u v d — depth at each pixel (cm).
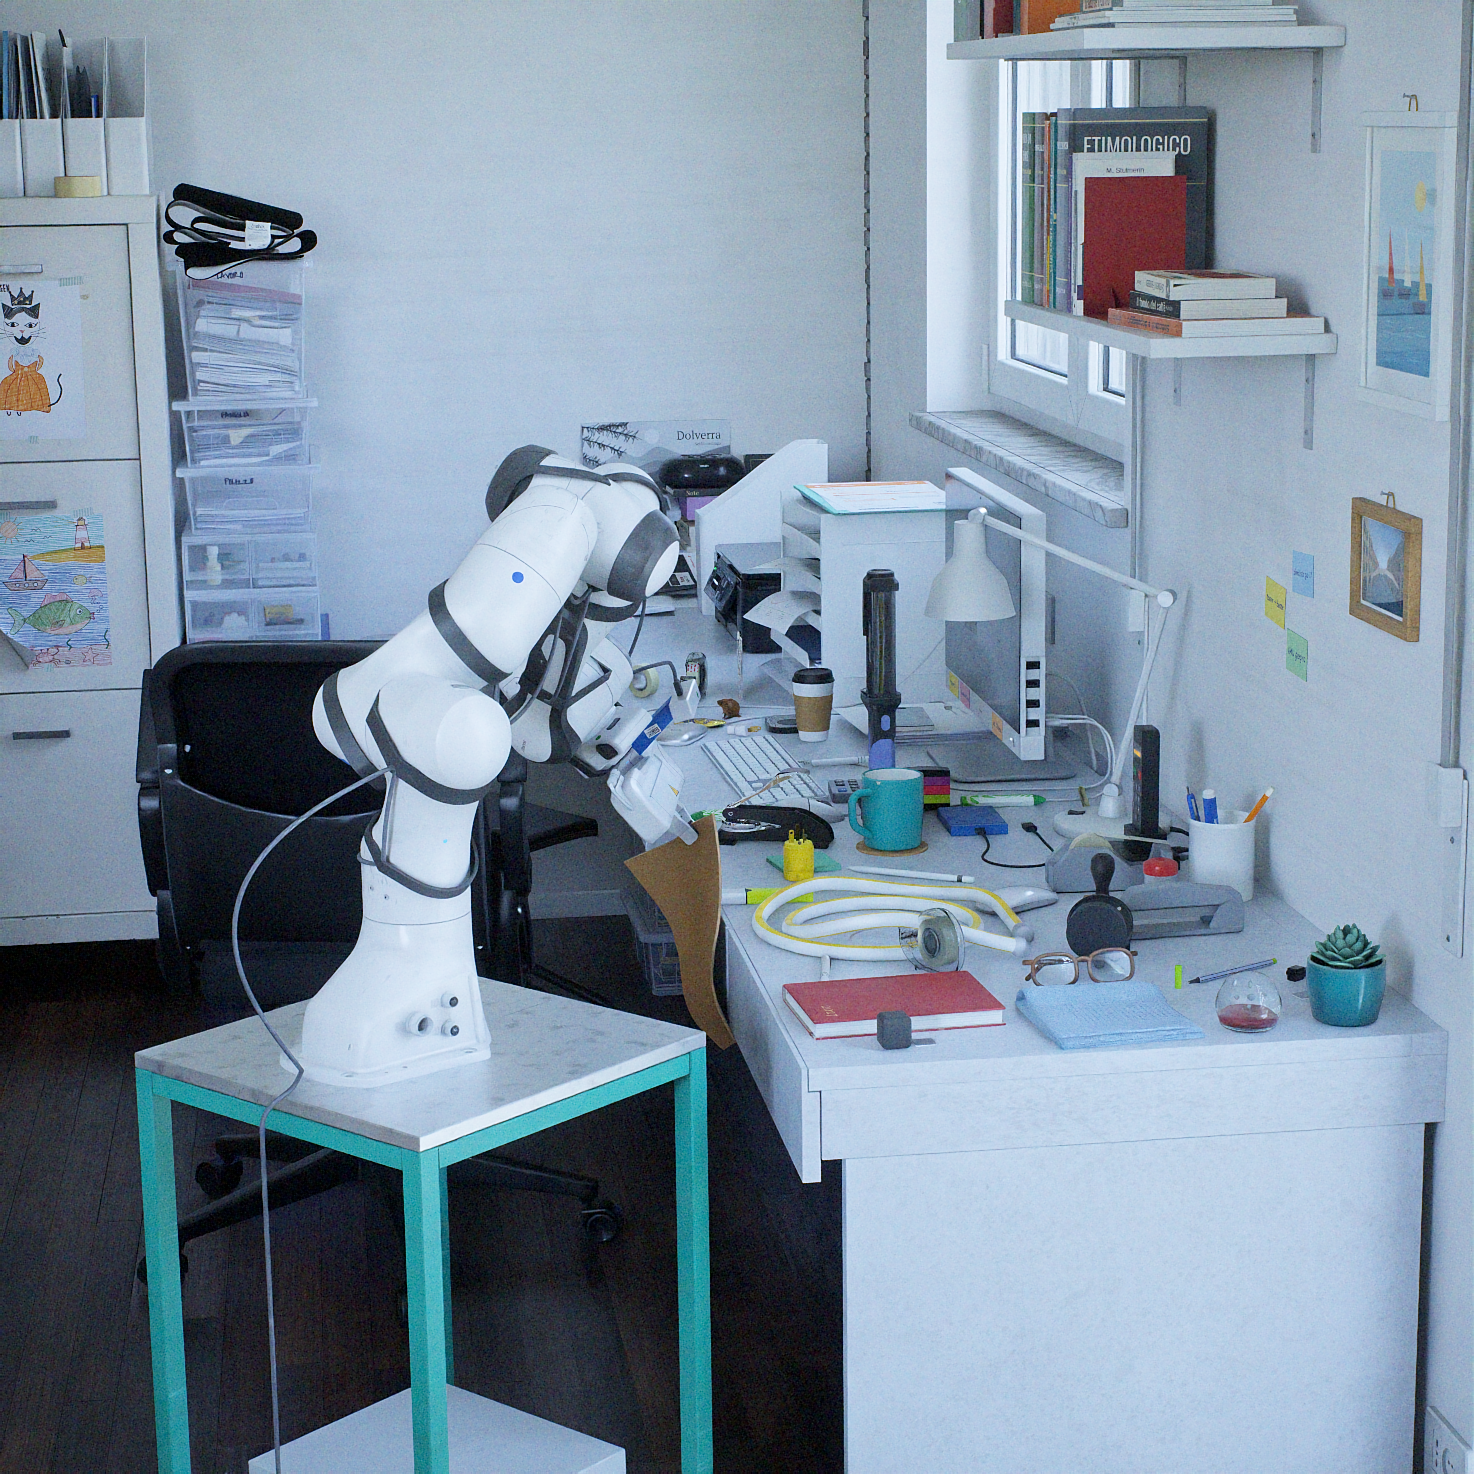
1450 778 305.4
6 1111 530.0
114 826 586.2
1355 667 338.3
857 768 443.6
